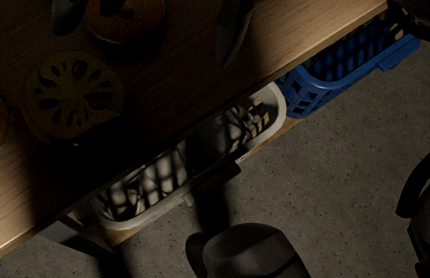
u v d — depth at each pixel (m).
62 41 0.444
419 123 1.373
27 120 0.367
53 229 0.576
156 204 0.853
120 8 0.399
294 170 1.308
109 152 0.419
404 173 1.328
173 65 0.445
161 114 0.432
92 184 0.410
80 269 1.197
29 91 0.367
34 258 1.196
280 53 0.456
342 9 0.475
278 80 1.192
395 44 0.977
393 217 1.291
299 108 1.208
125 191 1.086
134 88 0.436
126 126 0.426
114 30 0.434
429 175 0.203
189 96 0.438
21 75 0.432
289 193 1.290
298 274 0.546
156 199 1.111
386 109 1.377
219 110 0.443
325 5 0.475
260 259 0.543
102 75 0.396
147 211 0.849
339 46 1.265
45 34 0.445
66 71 0.387
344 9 0.475
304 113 1.157
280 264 0.541
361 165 1.326
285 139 1.330
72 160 0.415
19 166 0.410
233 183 1.287
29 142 0.416
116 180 0.430
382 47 1.275
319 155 1.325
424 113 1.384
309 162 1.317
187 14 0.461
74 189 0.408
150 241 1.230
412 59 1.430
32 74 0.372
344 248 1.259
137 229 1.104
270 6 0.470
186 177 1.087
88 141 0.378
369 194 1.304
